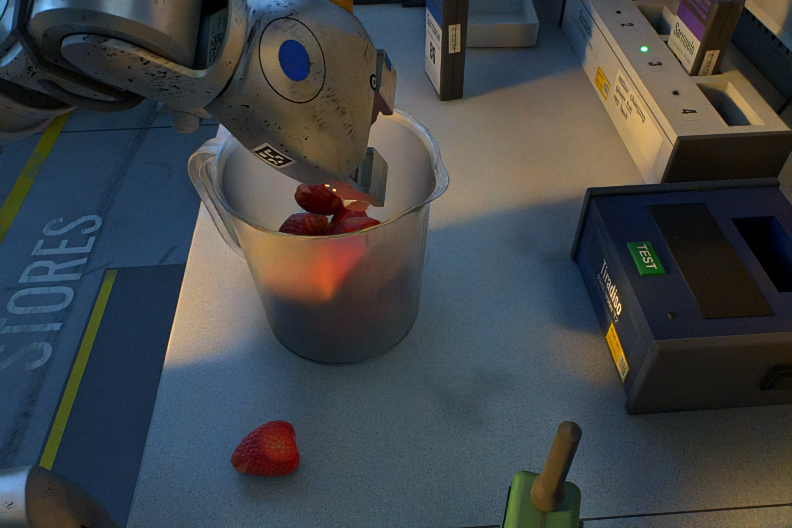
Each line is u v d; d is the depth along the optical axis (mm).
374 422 475
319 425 474
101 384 1560
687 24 672
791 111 757
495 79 820
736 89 648
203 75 248
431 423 474
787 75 928
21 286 1801
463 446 460
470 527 419
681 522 420
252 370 510
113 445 1444
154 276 1813
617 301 488
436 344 525
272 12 273
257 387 499
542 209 641
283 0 280
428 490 438
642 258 475
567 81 814
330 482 443
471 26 857
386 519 424
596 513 425
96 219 1995
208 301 562
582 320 540
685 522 420
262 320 546
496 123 750
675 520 421
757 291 453
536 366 508
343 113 303
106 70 234
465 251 601
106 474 1395
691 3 661
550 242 607
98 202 2055
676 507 427
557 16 944
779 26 774
